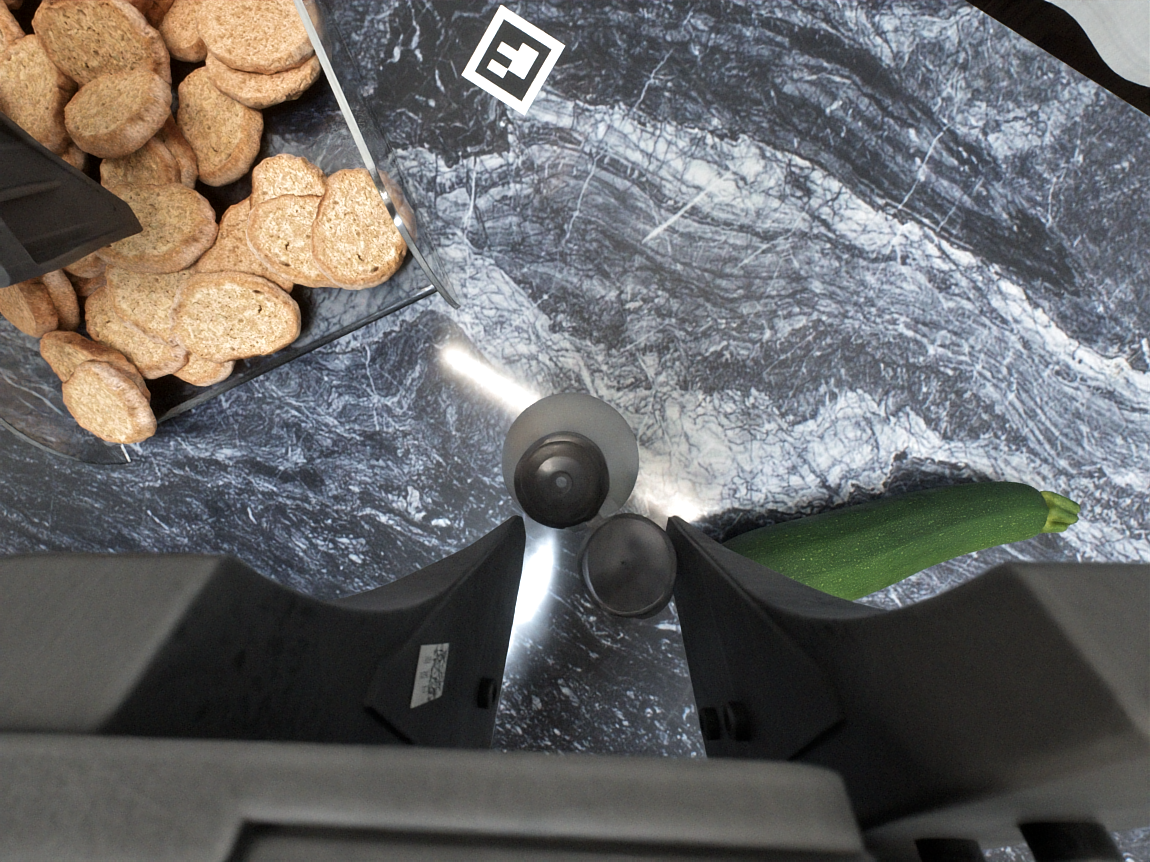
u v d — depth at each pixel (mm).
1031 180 253
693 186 266
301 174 251
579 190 270
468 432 287
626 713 295
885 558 232
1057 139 251
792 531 243
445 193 275
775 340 270
